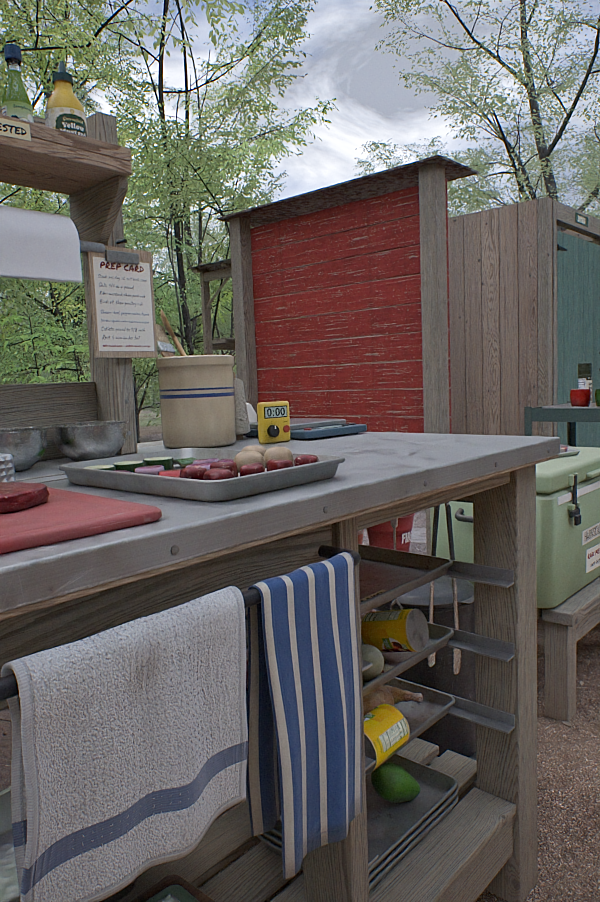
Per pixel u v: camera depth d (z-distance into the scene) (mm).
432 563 1344
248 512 678
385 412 3514
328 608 744
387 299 3435
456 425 4931
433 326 3174
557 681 1995
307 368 3842
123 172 1144
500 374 4673
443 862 1143
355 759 786
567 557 2015
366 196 3623
